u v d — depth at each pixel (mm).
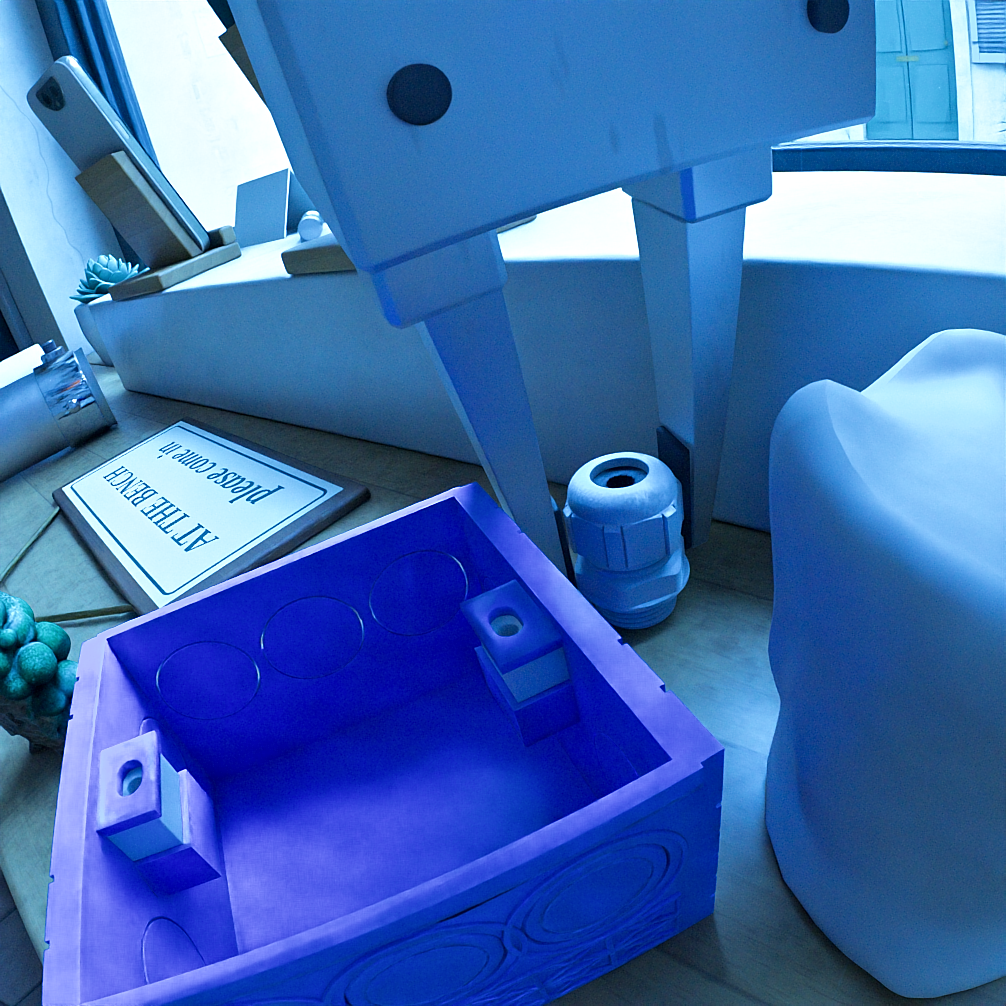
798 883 88
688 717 72
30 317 743
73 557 253
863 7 63
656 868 76
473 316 98
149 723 115
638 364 166
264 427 323
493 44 55
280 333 274
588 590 150
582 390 184
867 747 69
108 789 83
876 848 74
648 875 76
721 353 121
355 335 239
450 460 245
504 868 62
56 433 360
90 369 362
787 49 64
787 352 137
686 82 64
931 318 111
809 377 137
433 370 221
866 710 67
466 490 127
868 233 132
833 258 120
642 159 68
